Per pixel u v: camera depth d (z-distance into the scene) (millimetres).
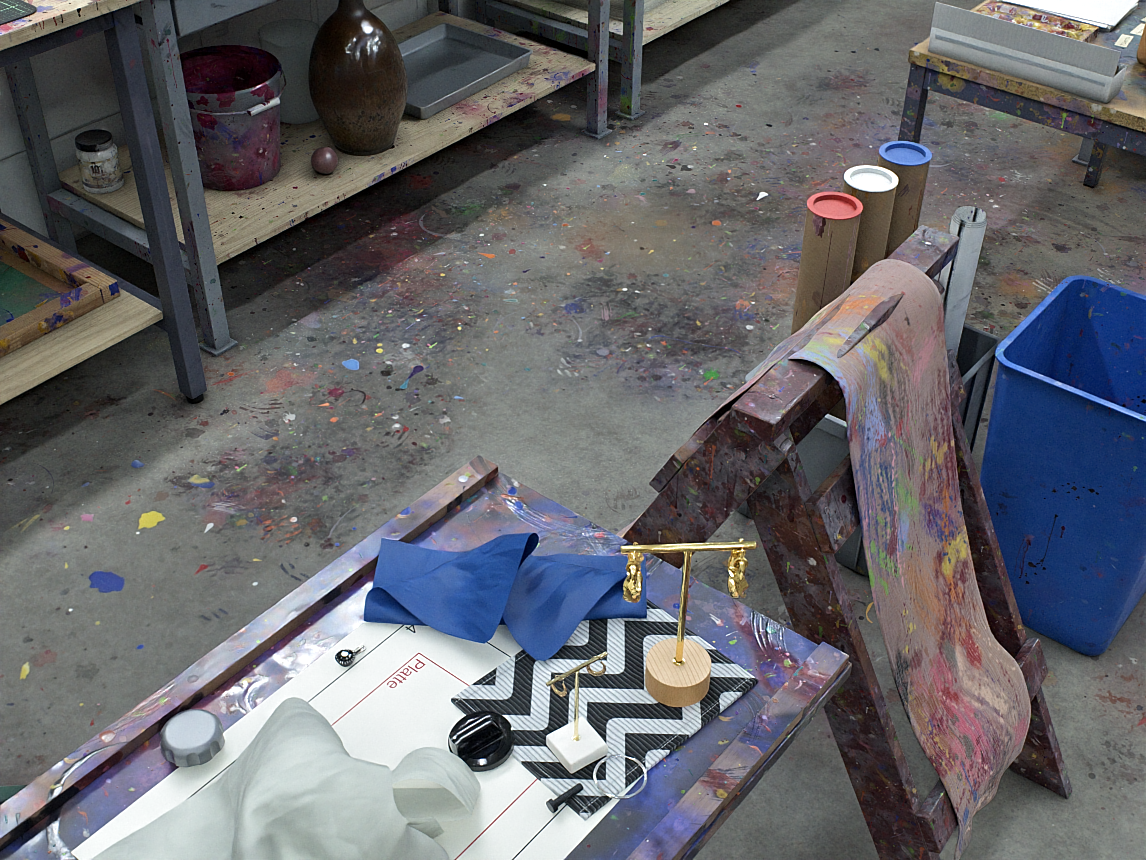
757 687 1084
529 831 977
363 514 2512
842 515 1579
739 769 1007
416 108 3289
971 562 1840
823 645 1103
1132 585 2144
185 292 2617
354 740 1039
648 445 2677
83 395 2782
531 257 3217
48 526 2478
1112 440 2000
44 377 2486
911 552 1720
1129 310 2208
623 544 1210
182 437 2681
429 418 2736
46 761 2072
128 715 1040
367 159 3145
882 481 1630
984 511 1869
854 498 1598
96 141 2953
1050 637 2286
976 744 1794
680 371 2869
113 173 2994
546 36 3840
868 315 1607
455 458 2640
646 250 3247
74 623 2293
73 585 2362
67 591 2351
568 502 2544
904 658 1716
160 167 2452
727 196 3455
